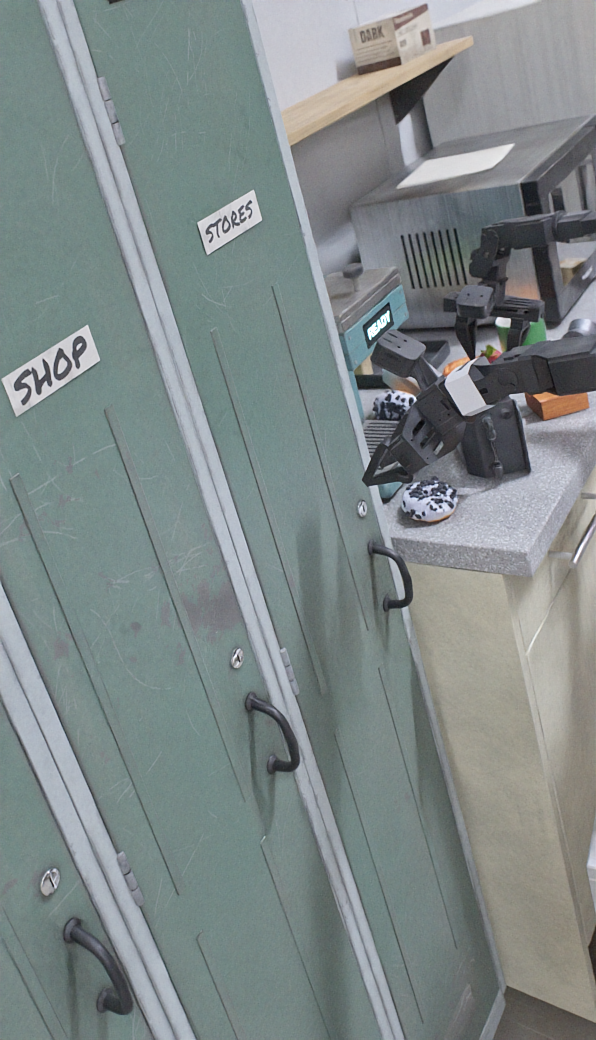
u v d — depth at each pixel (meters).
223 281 1.001
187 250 0.956
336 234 2.080
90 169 0.854
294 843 1.098
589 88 2.089
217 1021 0.989
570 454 1.369
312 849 1.127
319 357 1.142
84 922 0.846
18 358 0.791
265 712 1.017
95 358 0.856
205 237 0.976
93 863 0.854
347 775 1.185
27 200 0.798
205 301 0.978
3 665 0.778
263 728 1.053
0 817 0.775
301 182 1.976
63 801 0.827
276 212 1.075
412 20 2.021
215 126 0.991
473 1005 1.468
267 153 1.062
